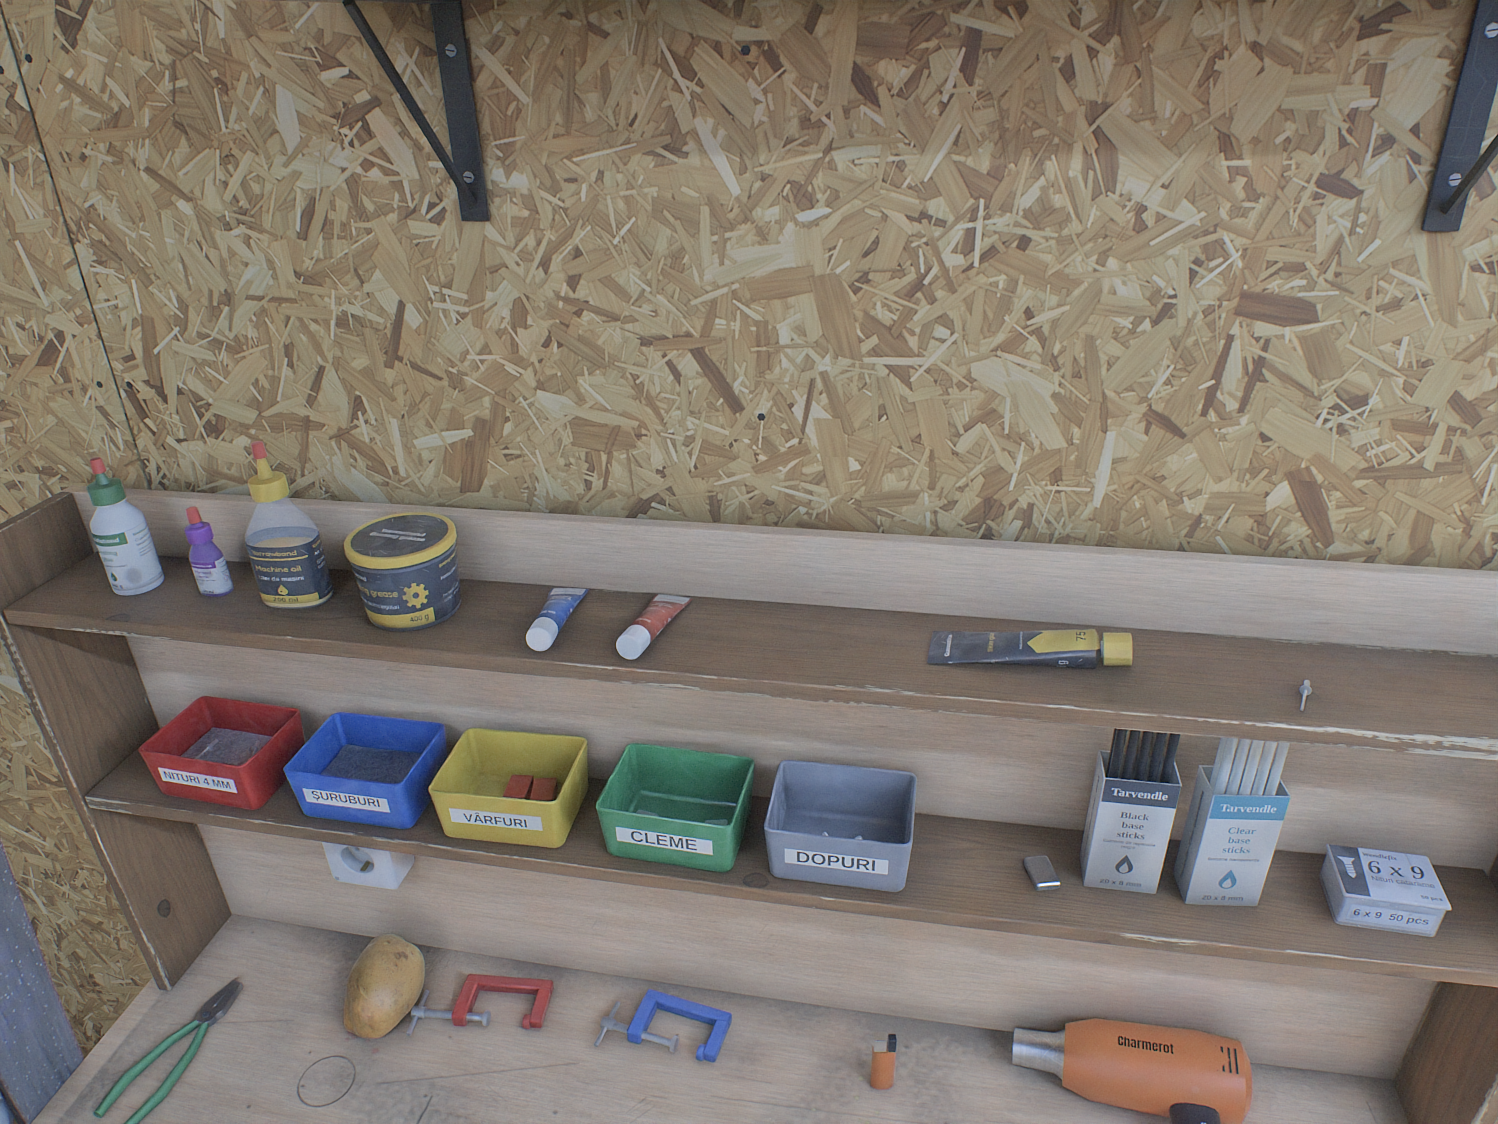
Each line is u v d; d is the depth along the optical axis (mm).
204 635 842
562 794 881
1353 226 669
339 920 1183
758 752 936
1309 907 813
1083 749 864
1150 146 671
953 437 795
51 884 1338
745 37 688
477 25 718
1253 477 762
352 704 1010
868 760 915
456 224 792
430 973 1137
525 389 848
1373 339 699
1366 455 738
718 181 738
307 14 737
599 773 987
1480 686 713
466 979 1110
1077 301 728
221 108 783
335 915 1180
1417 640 759
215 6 747
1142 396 751
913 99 686
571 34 709
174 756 939
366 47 740
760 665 768
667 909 1061
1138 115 664
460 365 849
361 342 857
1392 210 659
